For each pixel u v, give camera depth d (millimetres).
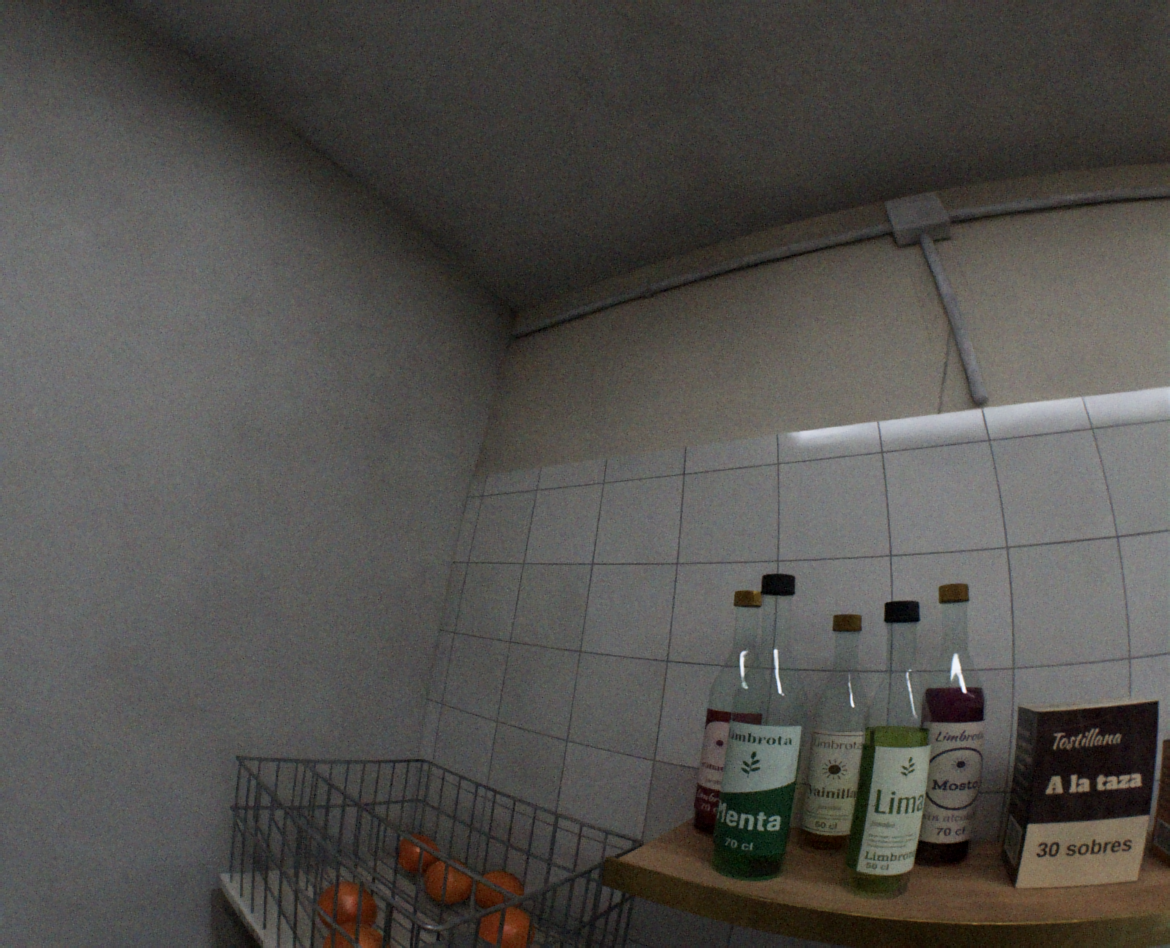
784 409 713
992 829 338
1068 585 393
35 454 402
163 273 551
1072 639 369
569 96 656
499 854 663
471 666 858
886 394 623
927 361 600
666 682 646
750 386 763
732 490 706
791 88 572
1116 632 337
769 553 637
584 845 600
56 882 281
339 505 801
